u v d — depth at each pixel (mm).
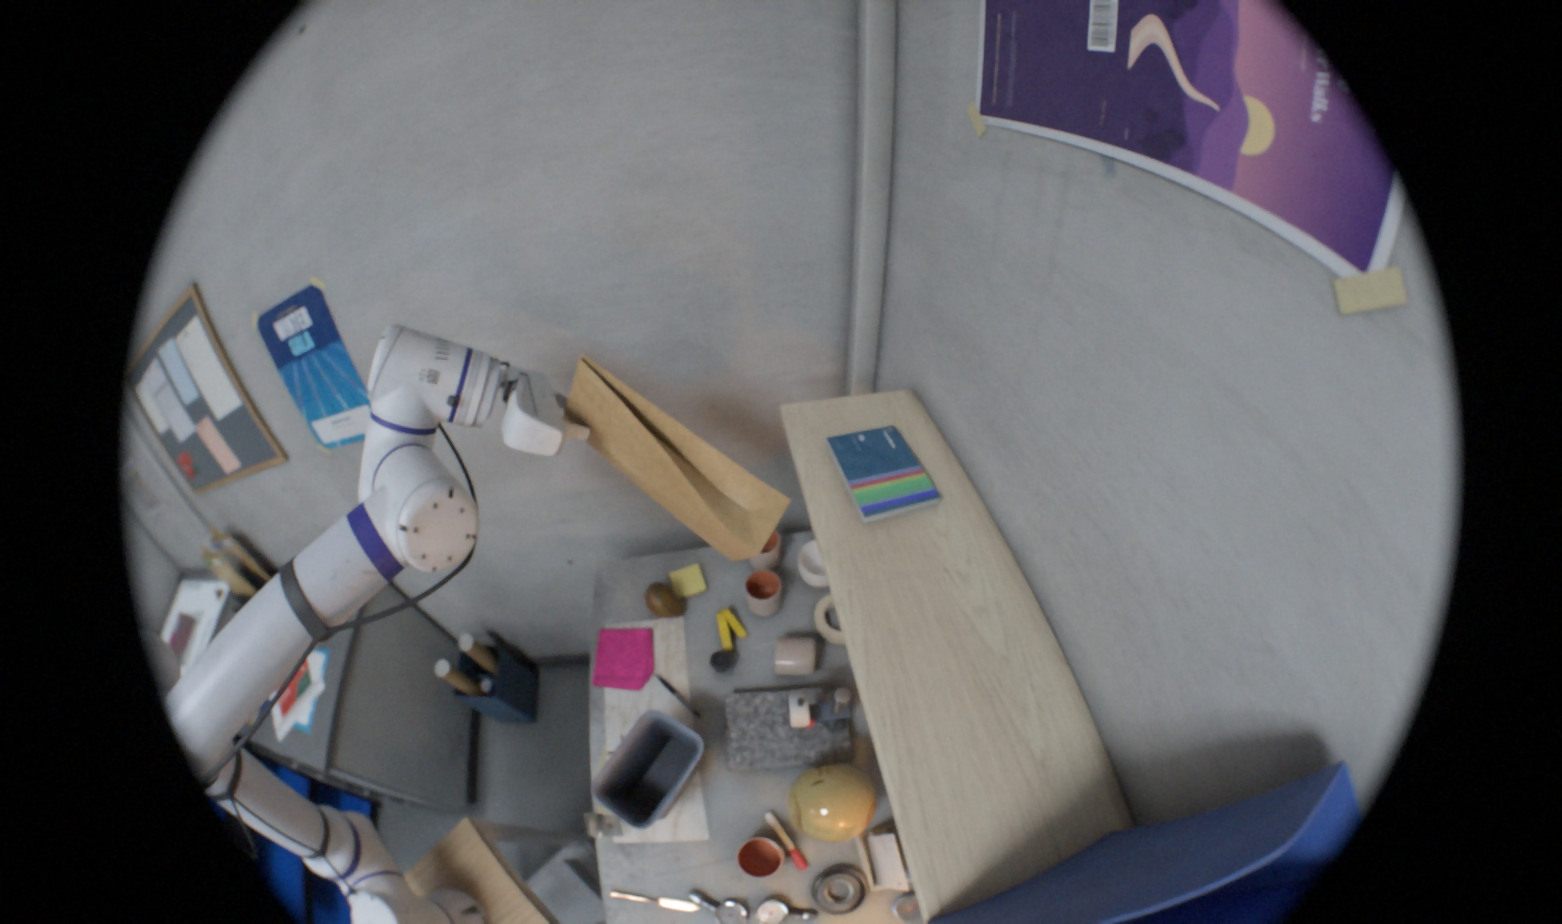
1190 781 199
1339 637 101
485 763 1314
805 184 669
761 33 468
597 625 957
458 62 362
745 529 556
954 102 405
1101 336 310
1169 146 175
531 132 497
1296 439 143
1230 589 198
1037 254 365
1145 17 128
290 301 483
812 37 483
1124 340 284
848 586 481
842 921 501
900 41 456
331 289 520
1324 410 119
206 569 815
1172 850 136
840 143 624
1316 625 121
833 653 917
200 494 606
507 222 589
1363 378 89
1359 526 97
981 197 426
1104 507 338
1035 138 307
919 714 373
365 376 673
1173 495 255
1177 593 250
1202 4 80
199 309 325
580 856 1012
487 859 559
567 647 1607
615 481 1049
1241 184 134
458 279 625
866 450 613
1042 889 197
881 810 664
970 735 352
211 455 555
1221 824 120
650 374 873
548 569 1236
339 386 658
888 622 448
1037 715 356
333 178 386
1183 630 241
